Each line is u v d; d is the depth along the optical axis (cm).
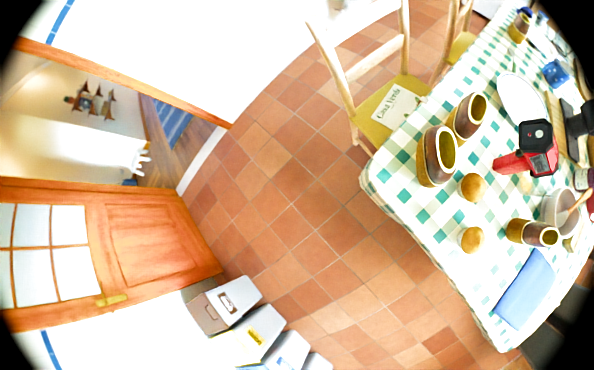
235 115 144.2
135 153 206.1
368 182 35.6
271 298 124.5
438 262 27.2
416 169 30.0
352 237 104.6
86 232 68.1
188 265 120.7
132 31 42.2
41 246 33.6
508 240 19.6
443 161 25.3
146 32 48.1
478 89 22.9
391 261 93.5
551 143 6.1
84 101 122.6
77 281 45.3
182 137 183.0
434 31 77.8
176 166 183.3
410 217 30.4
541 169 9.8
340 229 108.0
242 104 139.0
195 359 75.3
